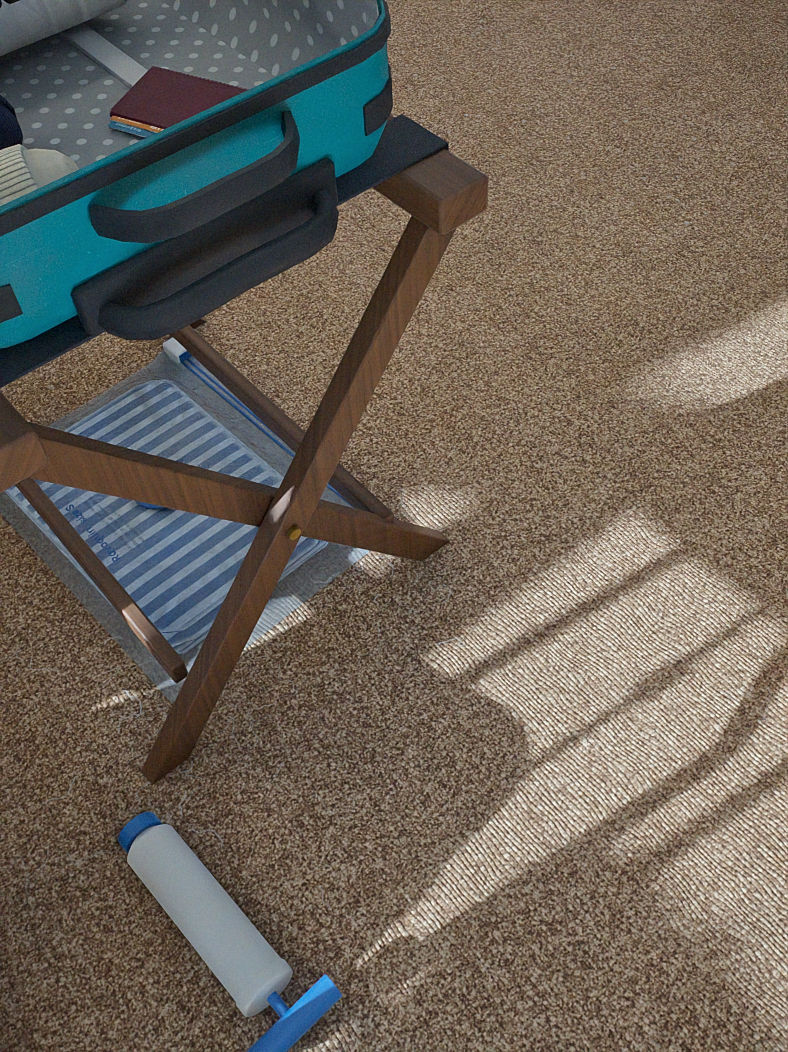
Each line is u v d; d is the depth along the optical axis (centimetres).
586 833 95.3
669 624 108.3
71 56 83.1
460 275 143.3
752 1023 85.3
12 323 60.7
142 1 88.0
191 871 90.1
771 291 138.6
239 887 93.6
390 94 70.5
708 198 151.3
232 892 93.4
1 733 103.9
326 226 67.4
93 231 60.2
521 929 90.4
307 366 133.7
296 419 128.2
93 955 90.6
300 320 139.1
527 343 134.6
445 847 95.0
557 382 130.1
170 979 89.1
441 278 143.1
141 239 59.5
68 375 134.5
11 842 97.1
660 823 95.6
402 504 119.4
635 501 118.2
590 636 107.8
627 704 102.9
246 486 85.6
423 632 108.9
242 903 92.7
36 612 112.5
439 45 180.2
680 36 178.5
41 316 61.8
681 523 116.1
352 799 98.2
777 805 96.2
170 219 58.9
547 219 149.9
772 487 118.6
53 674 107.7
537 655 106.7
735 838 94.5
